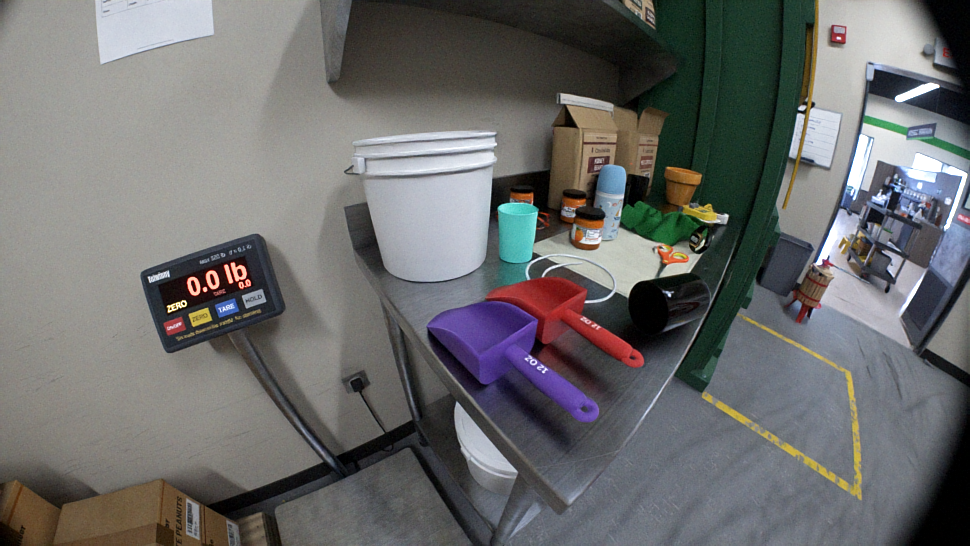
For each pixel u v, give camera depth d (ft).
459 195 1.287
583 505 2.342
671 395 3.428
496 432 0.748
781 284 4.990
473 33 1.819
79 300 0.897
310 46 1.298
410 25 1.556
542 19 1.736
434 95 1.887
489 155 1.338
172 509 1.097
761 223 2.238
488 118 2.229
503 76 2.133
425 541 1.938
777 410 2.580
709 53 2.076
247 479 2.125
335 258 1.960
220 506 1.980
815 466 1.595
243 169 1.376
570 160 2.248
